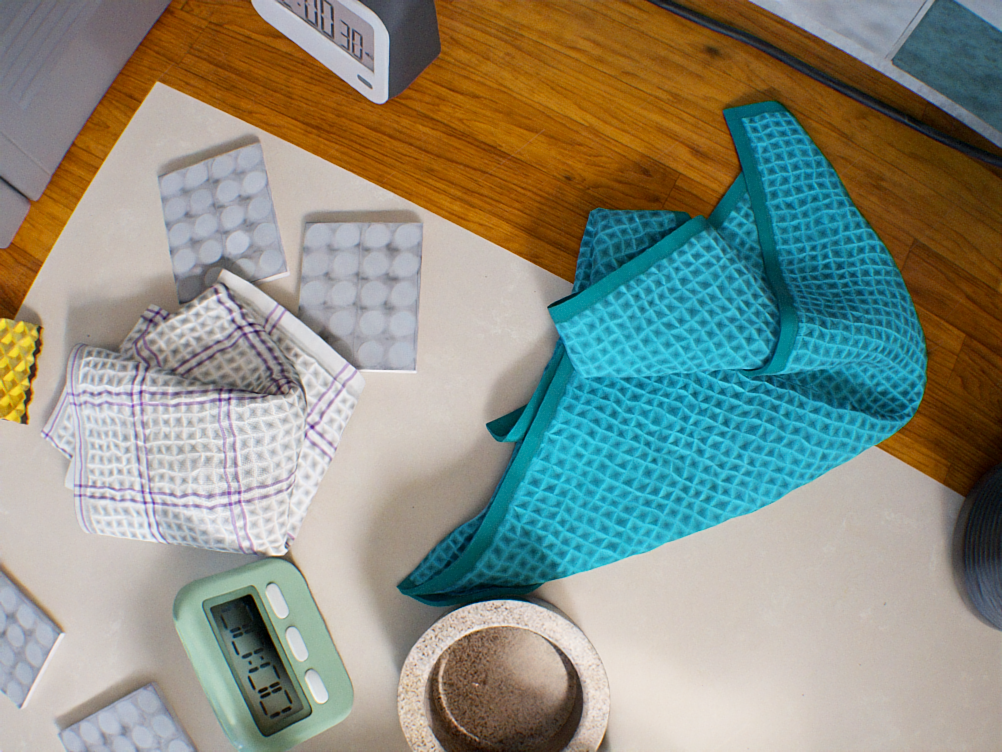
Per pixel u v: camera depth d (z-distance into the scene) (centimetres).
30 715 43.9
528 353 47.4
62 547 45.6
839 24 49.3
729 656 44.9
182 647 44.8
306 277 47.2
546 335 47.5
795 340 43.1
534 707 43.3
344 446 46.6
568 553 44.0
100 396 43.1
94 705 44.2
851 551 45.8
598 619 45.2
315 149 49.3
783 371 43.8
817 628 45.1
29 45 39.0
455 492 46.3
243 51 50.4
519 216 48.6
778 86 50.0
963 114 49.7
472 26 50.5
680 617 45.2
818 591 45.4
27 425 46.7
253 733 37.4
